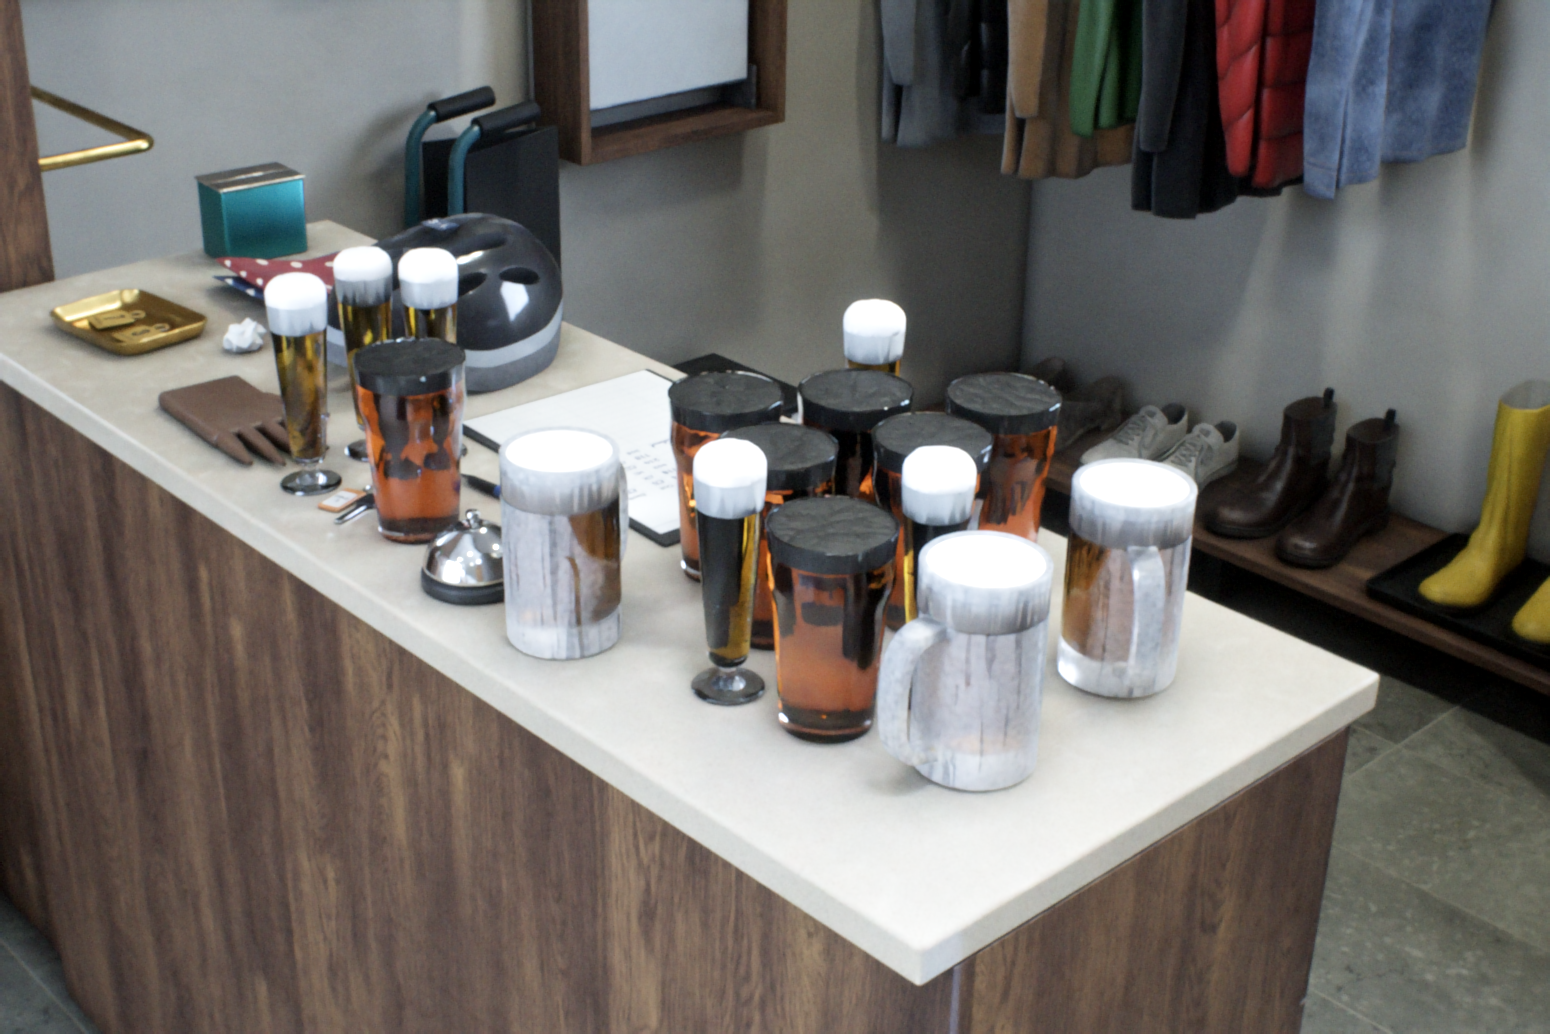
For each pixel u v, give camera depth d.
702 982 1.443
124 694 2.118
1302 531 3.444
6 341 2.067
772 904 1.352
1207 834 1.397
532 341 1.990
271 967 2.030
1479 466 3.501
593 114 3.240
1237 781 1.401
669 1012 1.488
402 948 1.792
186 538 1.889
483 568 1.565
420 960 1.772
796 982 1.357
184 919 2.174
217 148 2.825
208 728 1.977
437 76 3.033
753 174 3.540
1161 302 3.914
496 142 3.012
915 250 3.895
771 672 1.489
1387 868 2.866
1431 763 3.117
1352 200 3.540
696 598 1.591
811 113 3.588
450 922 1.708
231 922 2.076
